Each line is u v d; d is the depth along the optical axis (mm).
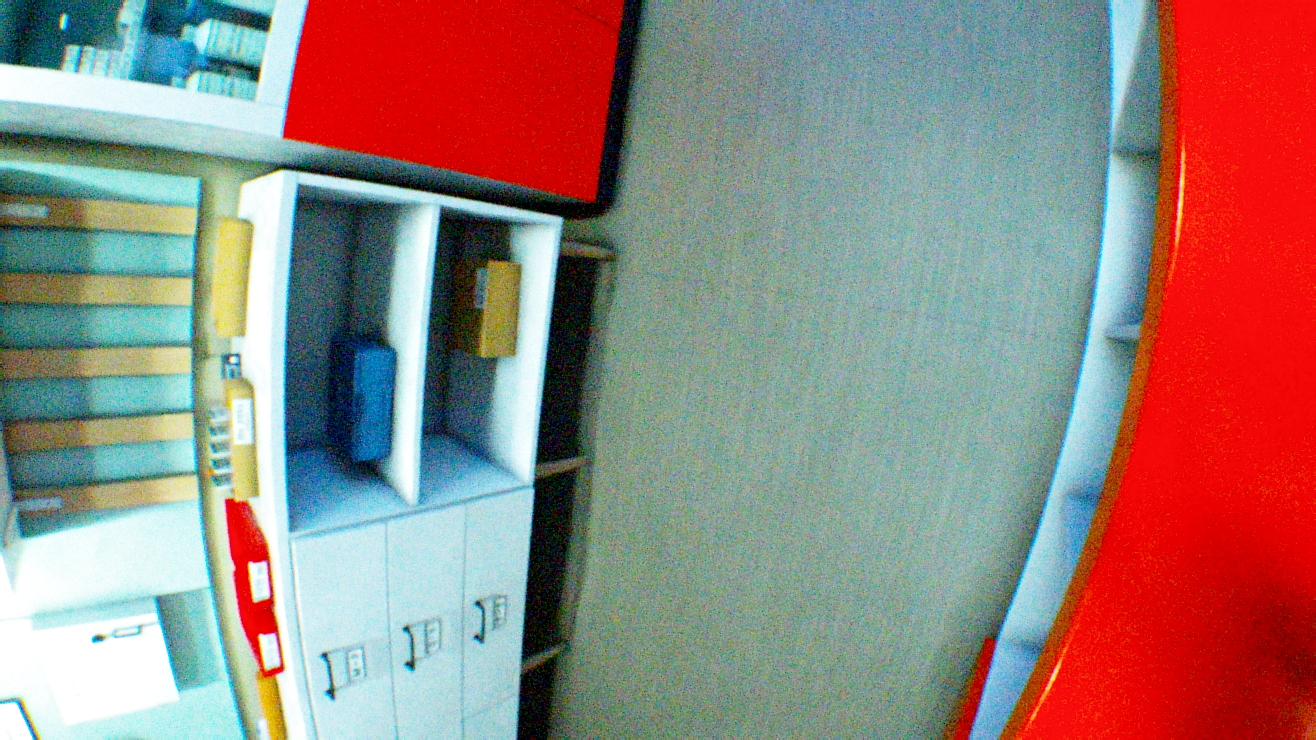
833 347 1112
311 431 1321
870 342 1059
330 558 959
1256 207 111
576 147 1318
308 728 961
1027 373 858
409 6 924
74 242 823
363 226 1287
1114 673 136
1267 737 92
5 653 718
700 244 1334
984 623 886
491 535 1268
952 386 950
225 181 1065
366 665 1045
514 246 1380
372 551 1029
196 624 1109
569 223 1651
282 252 826
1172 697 120
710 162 1309
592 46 1285
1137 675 130
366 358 1088
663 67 1401
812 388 1144
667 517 1409
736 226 1265
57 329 820
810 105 1129
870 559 1050
